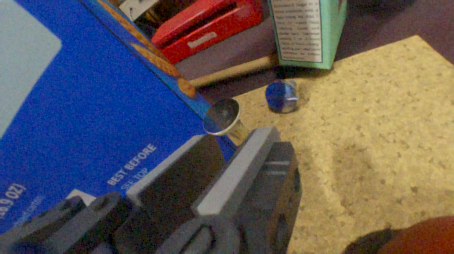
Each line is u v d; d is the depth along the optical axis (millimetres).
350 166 94
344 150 100
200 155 67
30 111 65
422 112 84
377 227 72
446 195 63
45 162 80
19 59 53
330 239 81
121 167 99
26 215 93
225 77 191
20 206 88
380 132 93
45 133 73
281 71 166
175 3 2603
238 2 215
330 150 105
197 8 249
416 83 92
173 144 103
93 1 65
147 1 682
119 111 81
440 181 66
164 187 53
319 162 105
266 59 168
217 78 195
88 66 66
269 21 225
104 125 82
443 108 78
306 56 126
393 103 96
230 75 188
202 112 113
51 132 73
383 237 69
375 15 139
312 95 131
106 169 96
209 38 262
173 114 92
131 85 76
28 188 84
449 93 79
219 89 202
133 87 77
